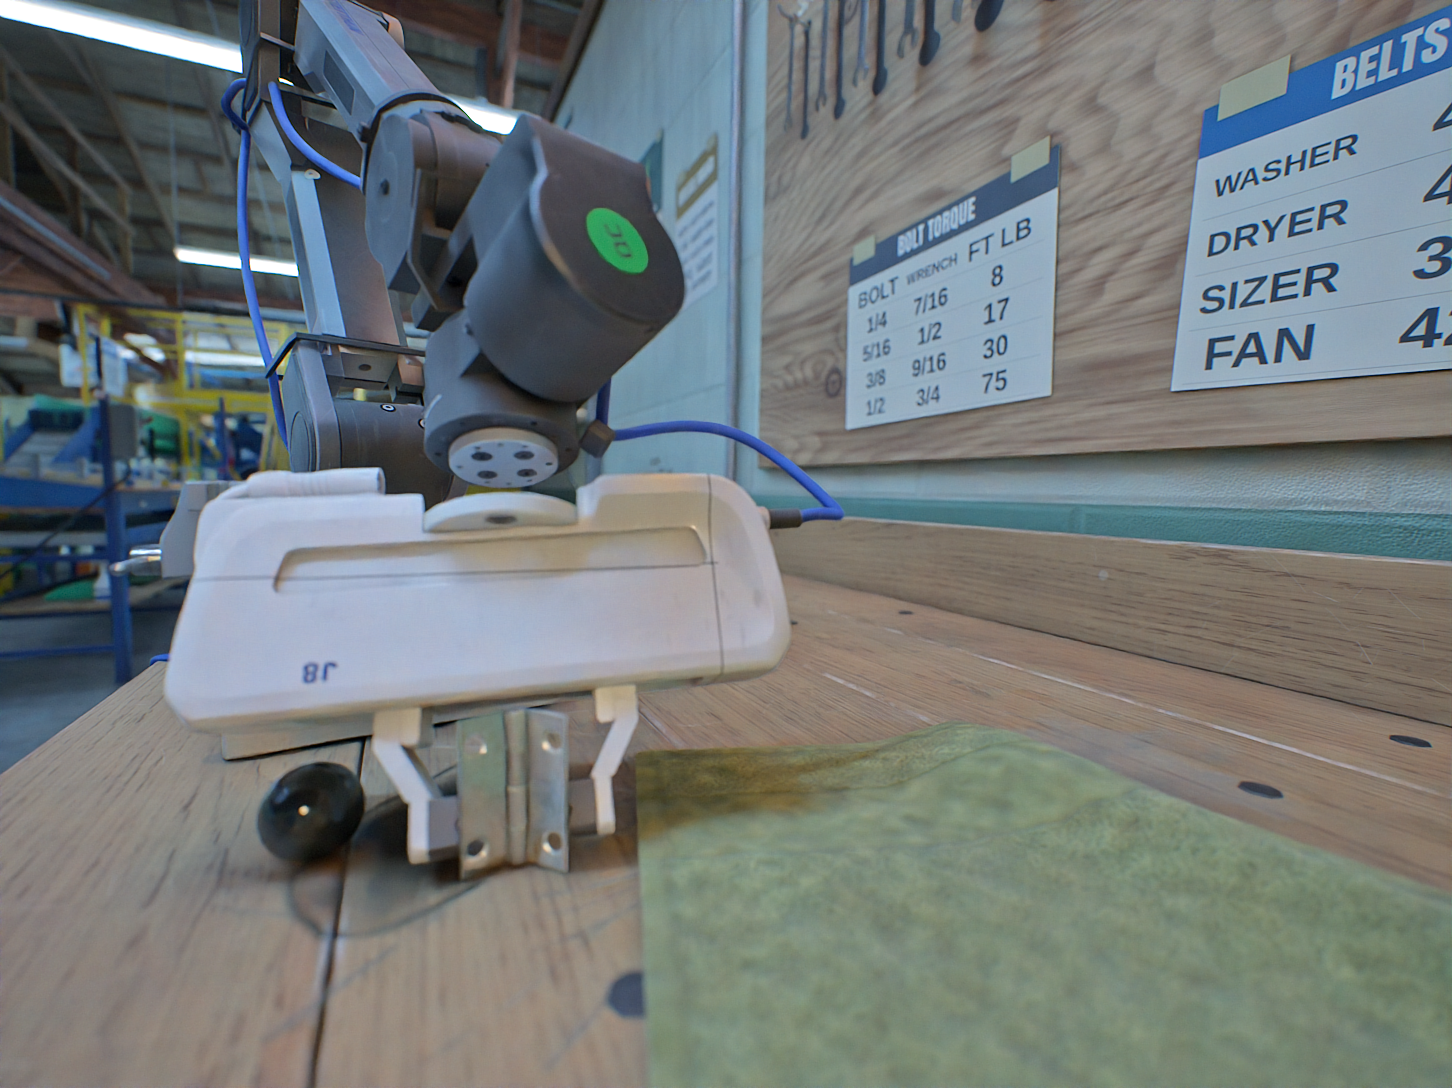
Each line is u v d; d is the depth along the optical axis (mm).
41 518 4750
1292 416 434
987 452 660
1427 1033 145
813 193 925
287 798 208
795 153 964
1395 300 386
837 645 528
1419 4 376
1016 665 474
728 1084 131
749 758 290
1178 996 156
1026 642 548
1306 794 275
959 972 163
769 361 1045
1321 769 301
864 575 810
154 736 320
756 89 1102
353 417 348
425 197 234
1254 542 471
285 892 200
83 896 196
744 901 190
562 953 175
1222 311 467
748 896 192
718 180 1240
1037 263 601
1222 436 471
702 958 166
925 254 728
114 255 8380
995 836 224
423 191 233
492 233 223
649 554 240
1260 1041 143
